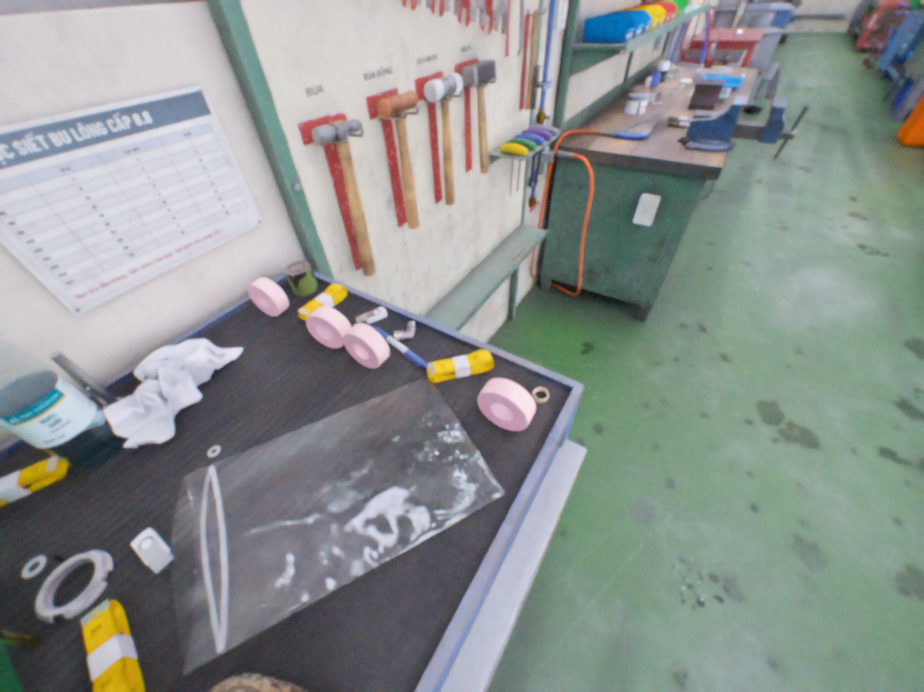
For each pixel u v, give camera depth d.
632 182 1.633
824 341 1.849
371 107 0.765
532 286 2.304
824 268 2.284
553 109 1.619
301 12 0.588
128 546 0.395
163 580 0.369
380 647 0.323
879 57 6.853
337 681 0.308
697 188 1.509
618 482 1.393
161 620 0.346
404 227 0.994
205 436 0.490
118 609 0.348
